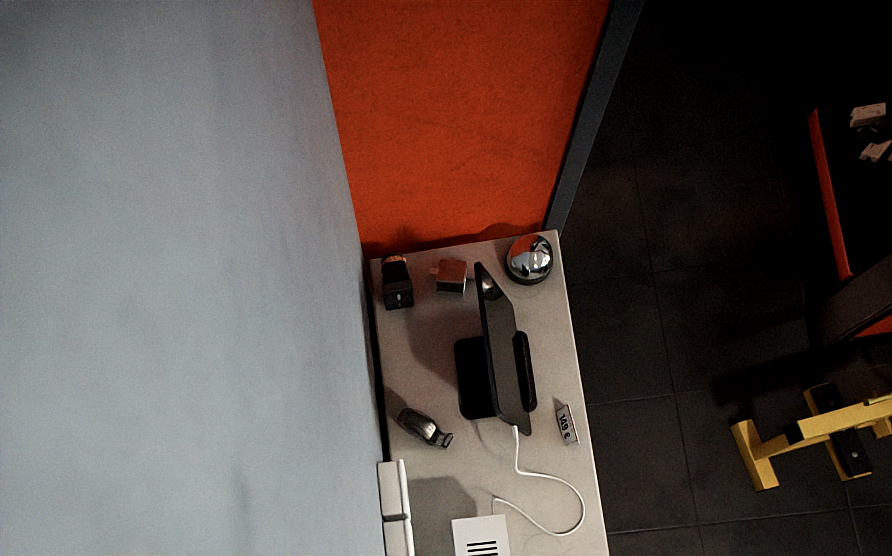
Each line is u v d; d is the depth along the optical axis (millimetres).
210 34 205
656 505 1730
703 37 1914
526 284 923
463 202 911
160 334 133
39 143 96
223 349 178
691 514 1715
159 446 126
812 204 1799
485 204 921
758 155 1840
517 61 684
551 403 900
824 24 1872
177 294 146
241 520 177
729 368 1760
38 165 94
